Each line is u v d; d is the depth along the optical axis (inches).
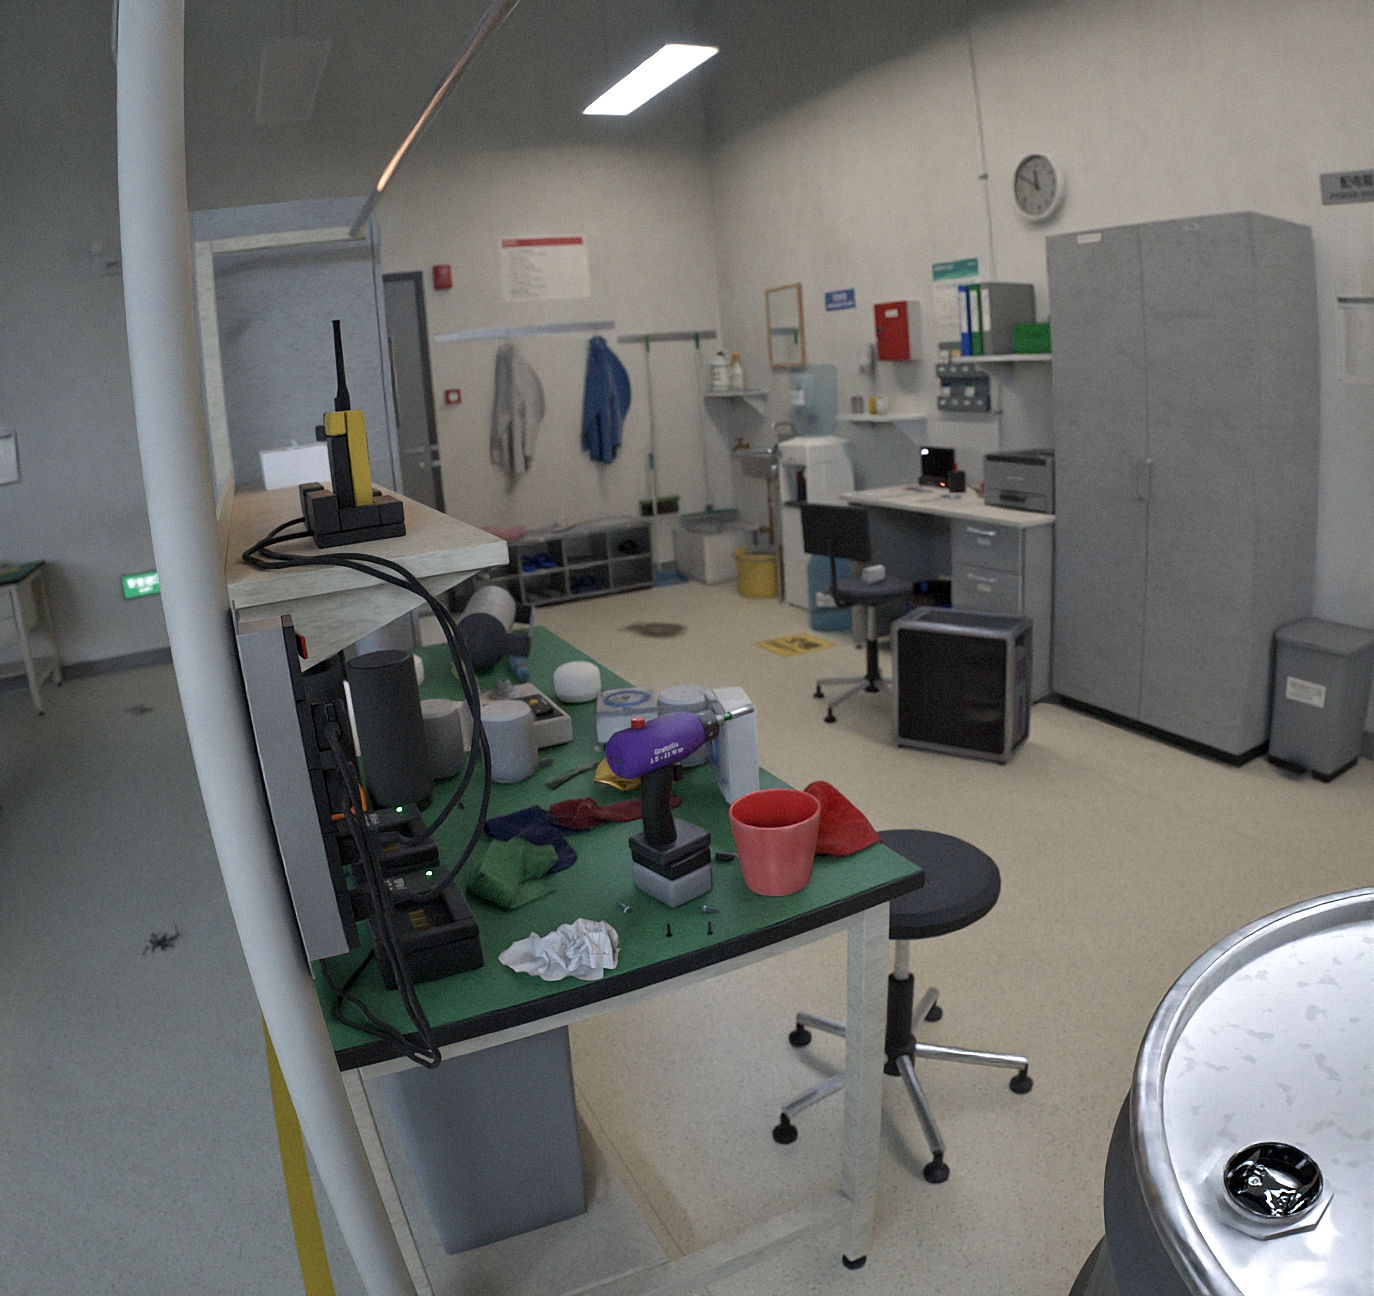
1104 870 94.39
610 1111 67.89
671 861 41.85
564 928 38.88
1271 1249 16.15
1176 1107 21.72
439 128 215.81
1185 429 111.72
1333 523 109.90
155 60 21.16
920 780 122.31
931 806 114.61
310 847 27.25
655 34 232.96
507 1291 43.46
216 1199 57.43
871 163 185.83
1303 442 107.00
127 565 204.88
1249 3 99.89
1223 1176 18.46
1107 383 122.38
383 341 87.12
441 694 75.99
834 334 210.65
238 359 81.66
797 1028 74.13
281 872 27.50
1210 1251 15.91
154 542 24.37
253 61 193.32
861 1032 45.80
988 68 149.61
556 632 212.86
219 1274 50.39
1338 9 87.77
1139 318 114.78
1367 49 86.24
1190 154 117.75
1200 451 110.17
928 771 124.78
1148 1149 19.39
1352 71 89.51
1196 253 103.87
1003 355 152.68
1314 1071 21.47
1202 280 104.08
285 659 26.04
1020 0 138.01
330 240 78.35
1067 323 126.74
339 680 55.21
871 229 190.84
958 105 158.97
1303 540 110.41
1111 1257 19.39
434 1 207.72
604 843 49.10
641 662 185.31
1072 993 75.33
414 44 208.40
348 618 32.36
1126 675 128.18
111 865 110.87
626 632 208.17
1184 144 118.17
